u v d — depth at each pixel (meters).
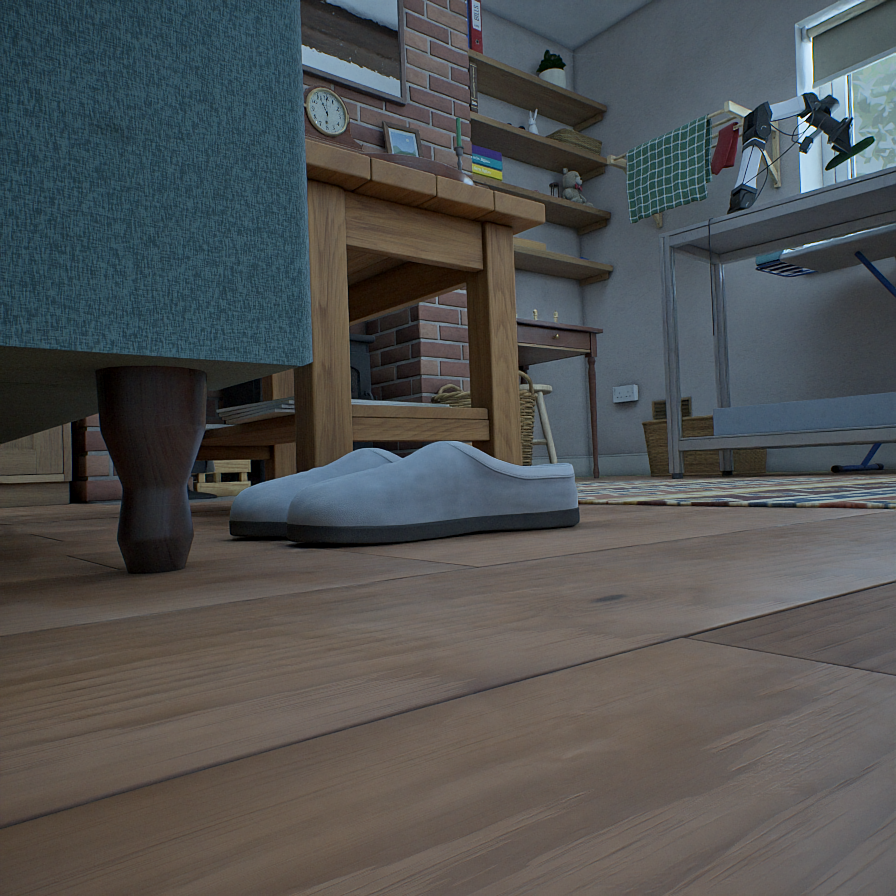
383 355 3.351
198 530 0.830
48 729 0.169
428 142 3.220
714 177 3.762
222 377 0.497
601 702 0.170
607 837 0.109
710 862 0.101
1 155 0.366
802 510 0.795
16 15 0.374
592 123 4.348
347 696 0.182
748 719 0.156
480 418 1.045
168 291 0.411
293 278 0.457
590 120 4.356
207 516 1.148
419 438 0.979
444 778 0.131
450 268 1.158
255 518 0.649
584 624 0.256
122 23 0.404
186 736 0.159
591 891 0.095
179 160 0.418
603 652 0.216
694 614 0.266
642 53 4.101
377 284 1.318
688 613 0.269
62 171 0.382
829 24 3.390
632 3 4.074
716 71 3.757
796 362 3.441
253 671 0.210
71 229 0.383
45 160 0.378
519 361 3.840
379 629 0.260
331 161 0.867
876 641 0.221
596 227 4.321
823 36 3.446
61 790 0.135
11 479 2.212
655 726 0.153
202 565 0.479
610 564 0.411
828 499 0.899
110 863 0.108
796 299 3.441
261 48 0.453
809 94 2.916
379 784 0.130
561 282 4.336
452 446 0.637
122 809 0.125
